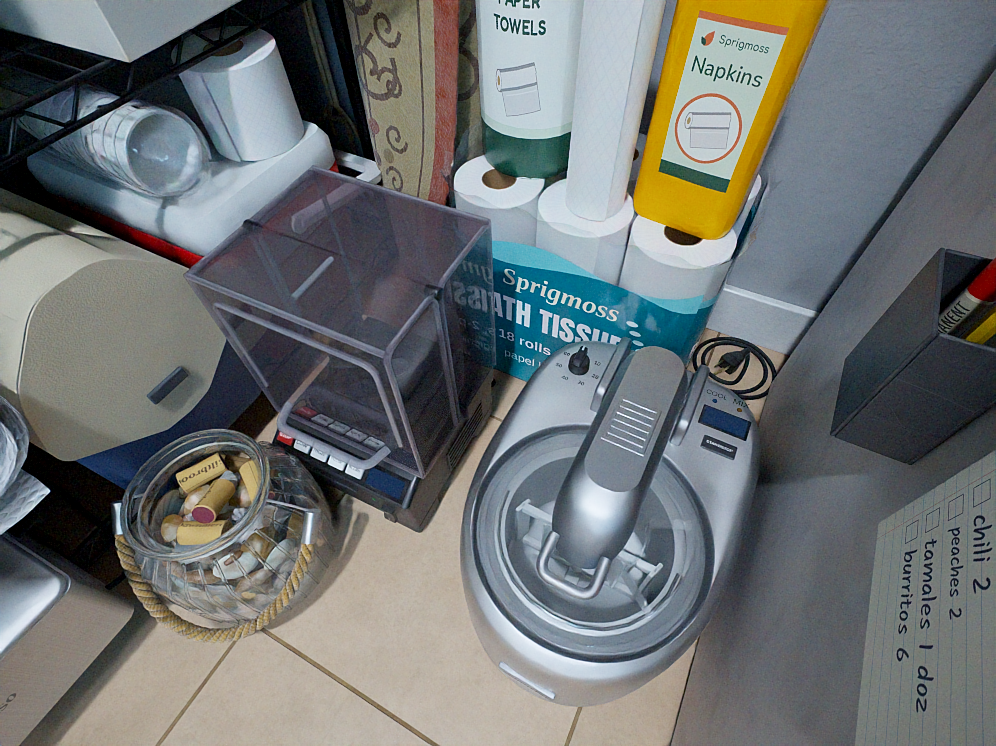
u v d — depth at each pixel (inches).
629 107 19.01
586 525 17.70
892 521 10.79
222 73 21.83
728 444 21.55
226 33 23.74
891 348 10.63
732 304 32.15
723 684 18.01
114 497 25.69
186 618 25.00
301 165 25.70
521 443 21.97
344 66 28.31
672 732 22.03
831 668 11.58
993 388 9.42
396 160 28.71
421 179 28.19
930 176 18.84
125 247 20.83
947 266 10.55
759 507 22.49
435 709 22.64
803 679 12.62
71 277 17.78
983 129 16.01
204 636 22.13
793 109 23.74
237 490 22.77
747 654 16.89
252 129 23.78
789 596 15.42
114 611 21.74
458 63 23.21
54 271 17.85
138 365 21.09
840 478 15.26
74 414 19.59
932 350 9.42
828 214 26.29
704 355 32.92
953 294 10.89
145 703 23.10
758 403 31.10
